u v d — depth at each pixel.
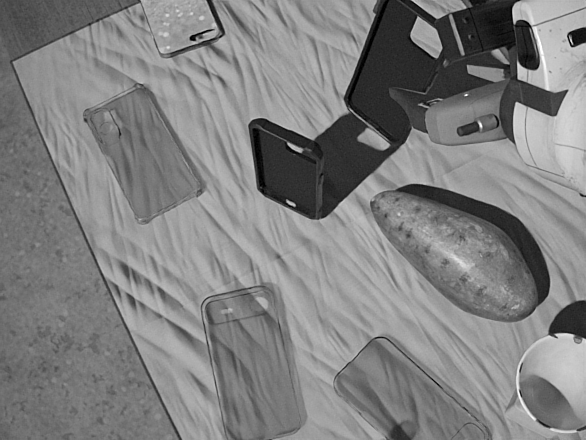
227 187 0.929
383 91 0.817
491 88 0.586
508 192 0.929
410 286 0.885
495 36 0.528
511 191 0.929
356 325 0.868
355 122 0.962
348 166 0.940
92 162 0.941
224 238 0.905
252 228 0.910
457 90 0.981
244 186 0.929
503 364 0.852
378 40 0.784
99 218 0.913
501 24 0.529
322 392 0.840
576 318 0.871
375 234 0.908
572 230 0.911
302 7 1.027
